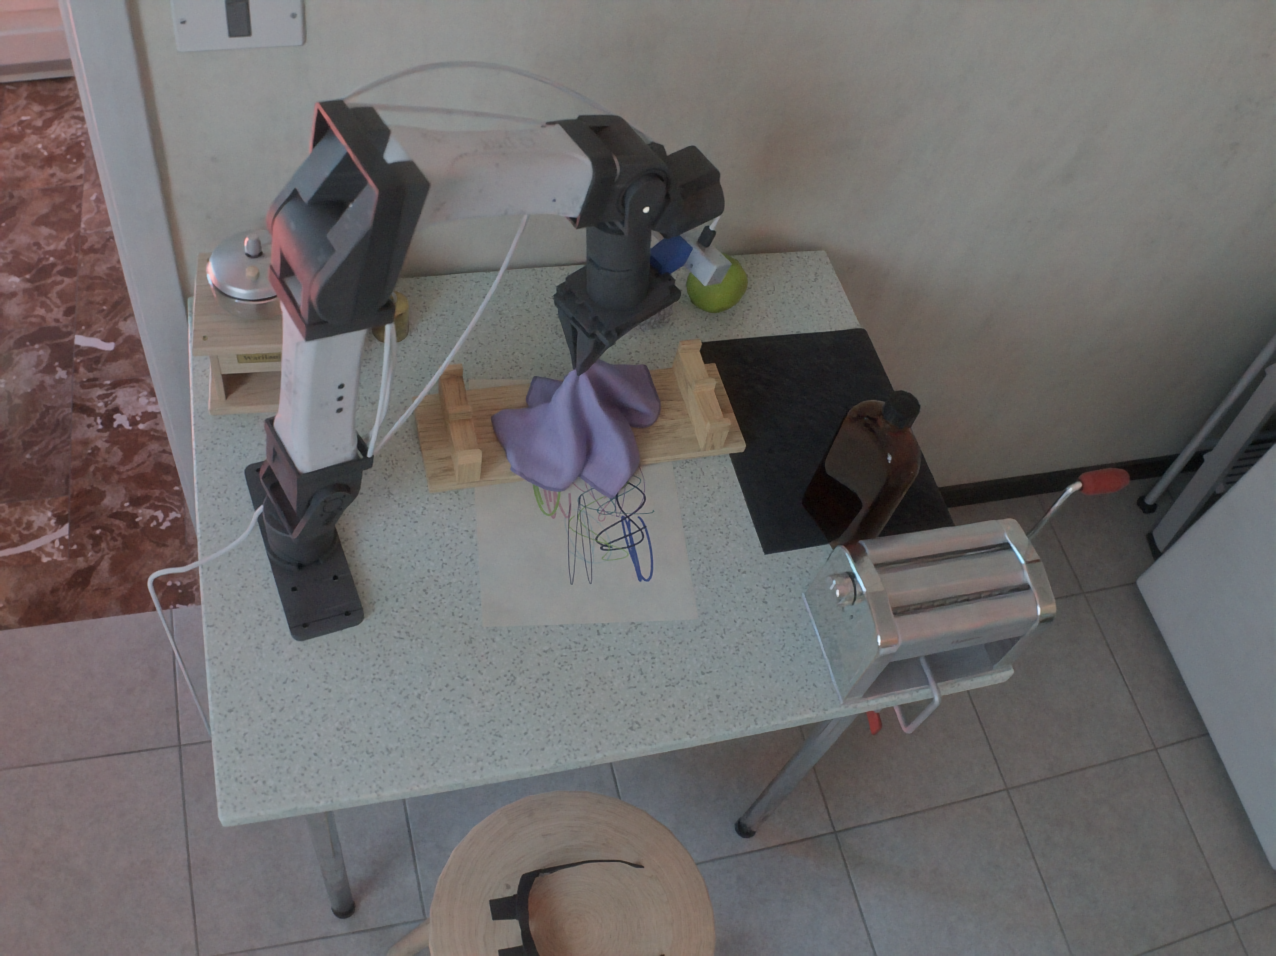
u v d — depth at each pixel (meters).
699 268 1.058
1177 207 1.572
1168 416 2.141
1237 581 1.860
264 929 1.557
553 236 1.321
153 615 1.792
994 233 1.522
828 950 1.682
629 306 1.032
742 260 1.402
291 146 1.112
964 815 1.844
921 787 1.861
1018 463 2.140
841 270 1.510
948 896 1.760
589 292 1.036
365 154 0.729
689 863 1.274
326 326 0.801
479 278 1.310
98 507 1.881
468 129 1.155
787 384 1.296
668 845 1.282
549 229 1.310
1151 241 1.628
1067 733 1.964
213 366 1.094
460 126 1.149
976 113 1.316
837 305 1.388
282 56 1.021
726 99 1.208
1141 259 1.662
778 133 1.270
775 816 1.791
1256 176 1.553
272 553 1.048
